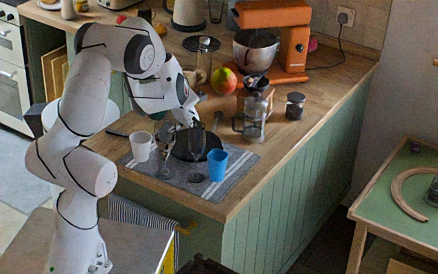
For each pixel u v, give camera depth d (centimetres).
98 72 160.5
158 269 186.8
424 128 313.6
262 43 289.1
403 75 306.5
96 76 160.3
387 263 303.1
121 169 230.7
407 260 304.3
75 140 168.8
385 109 320.1
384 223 266.5
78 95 160.1
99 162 162.6
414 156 306.7
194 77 272.7
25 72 360.1
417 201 279.4
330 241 337.9
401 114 316.7
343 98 278.9
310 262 324.6
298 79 284.2
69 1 322.5
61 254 175.6
